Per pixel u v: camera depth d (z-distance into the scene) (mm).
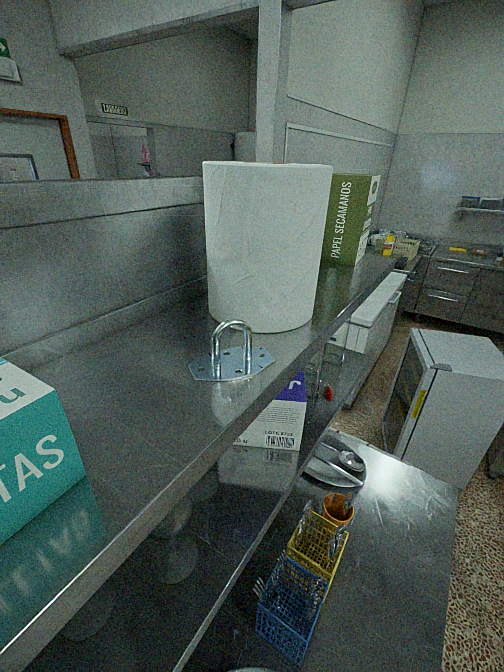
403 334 3746
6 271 313
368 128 2994
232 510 526
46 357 364
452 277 3545
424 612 734
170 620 399
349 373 874
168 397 320
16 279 322
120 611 406
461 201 3775
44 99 2450
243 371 359
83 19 2186
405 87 3588
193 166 4199
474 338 1932
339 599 751
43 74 2399
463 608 1449
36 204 312
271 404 582
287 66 1695
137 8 1930
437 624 716
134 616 402
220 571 448
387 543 865
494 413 1663
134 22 1979
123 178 380
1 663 156
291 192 356
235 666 648
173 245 484
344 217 701
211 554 467
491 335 3786
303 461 615
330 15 1891
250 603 740
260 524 507
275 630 676
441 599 757
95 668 360
